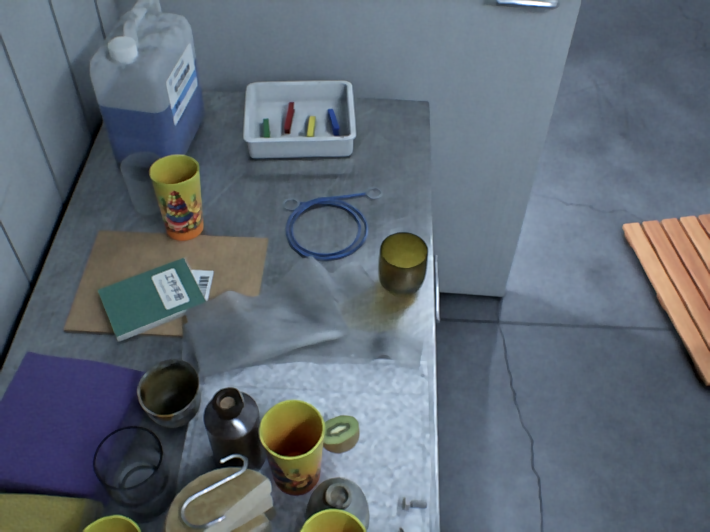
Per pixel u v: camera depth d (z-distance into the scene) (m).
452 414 2.011
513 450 1.949
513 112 1.743
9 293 1.184
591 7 3.367
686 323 2.183
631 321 2.231
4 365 1.110
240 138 1.456
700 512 1.853
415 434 1.056
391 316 1.193
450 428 1.984
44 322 1.162
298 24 1.606
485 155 1.848
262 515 0.917
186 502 0.862
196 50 1.673
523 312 2.240
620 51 3.148
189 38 1.341
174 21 1.310
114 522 0.848
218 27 1.624
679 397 2.067
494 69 1.658
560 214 2.510
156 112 1.281
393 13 1.570
